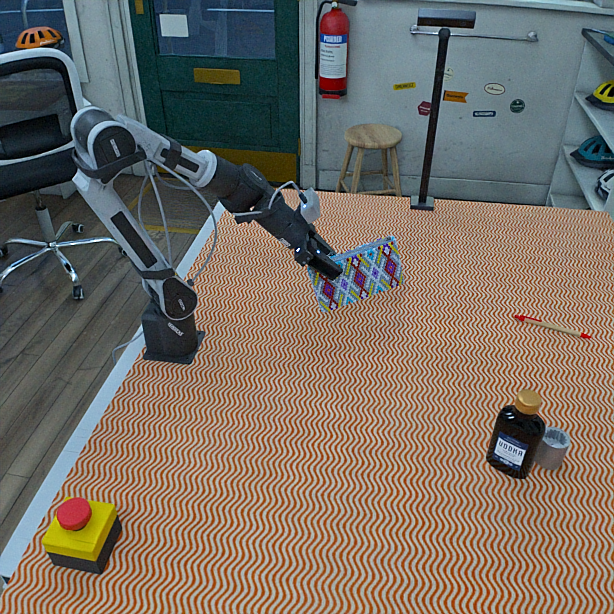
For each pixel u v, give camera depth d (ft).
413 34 9.202
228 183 2.988
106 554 2.347
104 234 9.808
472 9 9.050
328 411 3.041
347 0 8.943
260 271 4.127
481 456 2.812
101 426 2.957
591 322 3.662
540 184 10.523
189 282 3.177
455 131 10.223
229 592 2.271
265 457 2.800
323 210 4.892
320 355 3.398
